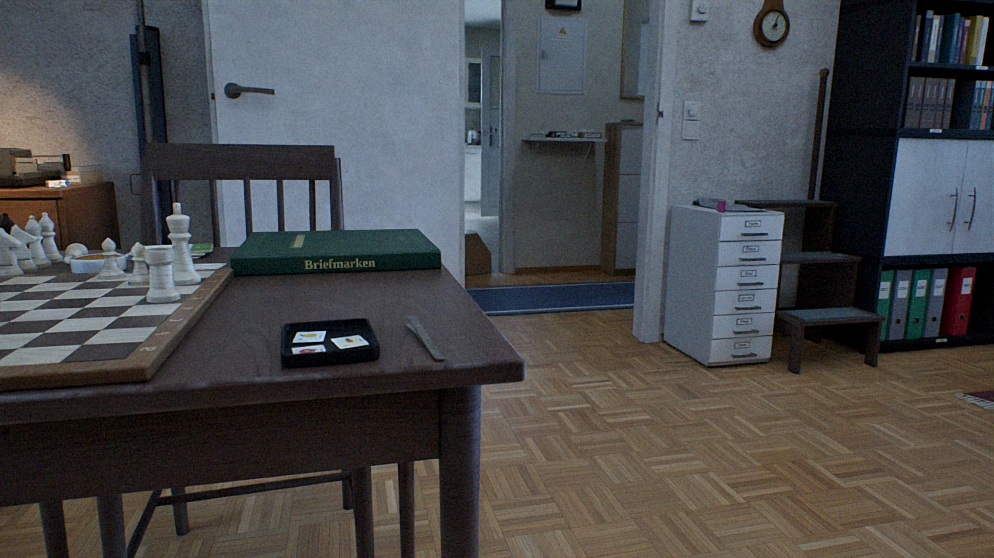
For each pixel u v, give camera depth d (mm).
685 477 1731
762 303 2582
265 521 1500
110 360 485
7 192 1800
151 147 1285
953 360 2748
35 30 2112
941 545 1447
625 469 1770
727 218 2464
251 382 488
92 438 507
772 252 2547
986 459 1859
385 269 918
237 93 2082
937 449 1917
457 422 572
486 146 7866
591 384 2405
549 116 4371
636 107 4522
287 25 2119
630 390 2351
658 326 2930
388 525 1492
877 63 2669
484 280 4260
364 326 619
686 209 2702
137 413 473
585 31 4315
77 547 1394
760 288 2566
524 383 2405
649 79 2800
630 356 2738
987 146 2742
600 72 4404
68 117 2184
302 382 498
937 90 2641
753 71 2816
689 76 2743
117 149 2240
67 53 2147
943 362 2720
